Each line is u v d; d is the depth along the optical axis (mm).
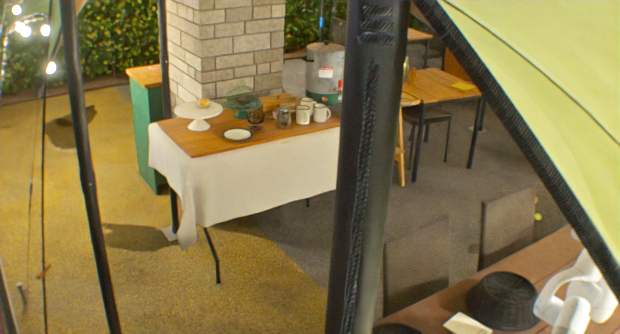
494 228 2522
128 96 6258
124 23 6501
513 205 2567
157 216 3966
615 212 569
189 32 3422
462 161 5022
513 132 406
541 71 894
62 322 2898
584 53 1177
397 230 3932
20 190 4194
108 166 4646
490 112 6259
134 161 4754
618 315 1988
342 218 498
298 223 3970
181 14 3480
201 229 3842
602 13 1474
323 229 3911
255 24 3478
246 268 3464
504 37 958
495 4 1220
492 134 5652
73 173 4501
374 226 496
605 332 1902
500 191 4519
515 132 405
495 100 404
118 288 3208
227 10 3336
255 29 3492
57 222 3813
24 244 3538
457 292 2128
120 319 2965
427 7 405
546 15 1304
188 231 2926
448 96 4370
